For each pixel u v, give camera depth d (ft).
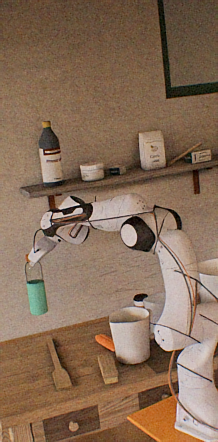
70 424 6.637
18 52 7.519
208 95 8.579
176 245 5.911
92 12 7.744
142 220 6.022
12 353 7.852
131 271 8.713
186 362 6.091
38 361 7.556
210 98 8.600
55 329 8.470
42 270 8.231
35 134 7.816
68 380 6.933
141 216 6.095
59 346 7.923
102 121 8.101
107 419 6.884
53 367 7.363
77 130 8.005
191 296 5.912
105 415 6.863
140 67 8.133
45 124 7.520
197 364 6.039
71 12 7.648
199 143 8.263
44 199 8.038
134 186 8.459
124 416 6.958
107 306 8.692
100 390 6.711
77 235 7.093
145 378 6.868
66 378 6.984
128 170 8.248
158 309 7.846
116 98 8.104
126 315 7.524
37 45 7.585
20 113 7.691
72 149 8.034
